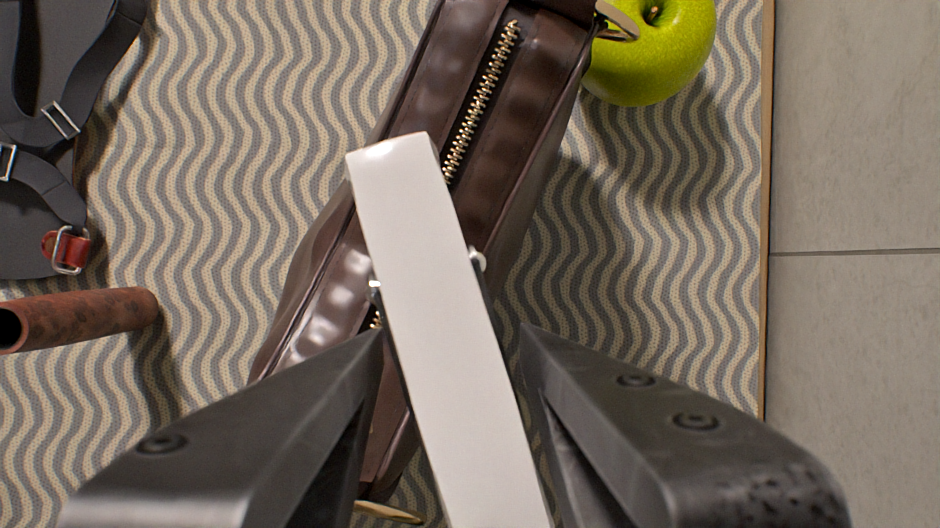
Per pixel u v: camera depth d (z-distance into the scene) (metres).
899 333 0.301
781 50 0.409
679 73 0.341
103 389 0.385
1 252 0.376
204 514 0.069
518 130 0.234
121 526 0.068
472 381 0.131
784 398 0.397
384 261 0.139
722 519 0.069
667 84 0.344
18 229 0.376
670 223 0.404
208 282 0.388
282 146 0.388
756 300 0.407
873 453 0.316
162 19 0.385
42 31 0.375
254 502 0.072
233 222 0.388
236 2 0.387
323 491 0.113
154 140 0.385
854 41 0.338
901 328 0.300
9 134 0.363
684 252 0.404
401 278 0.138
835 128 0.352
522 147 0.236
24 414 0.382
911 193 0.295
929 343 0.283
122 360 0.385
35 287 0.382
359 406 0.126
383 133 0.238
